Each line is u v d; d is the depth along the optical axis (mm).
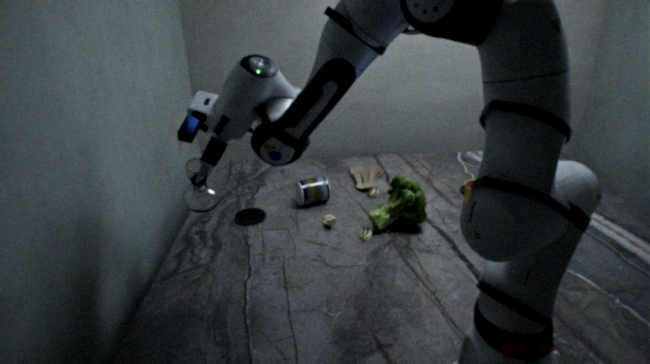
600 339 829
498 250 559
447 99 1892
